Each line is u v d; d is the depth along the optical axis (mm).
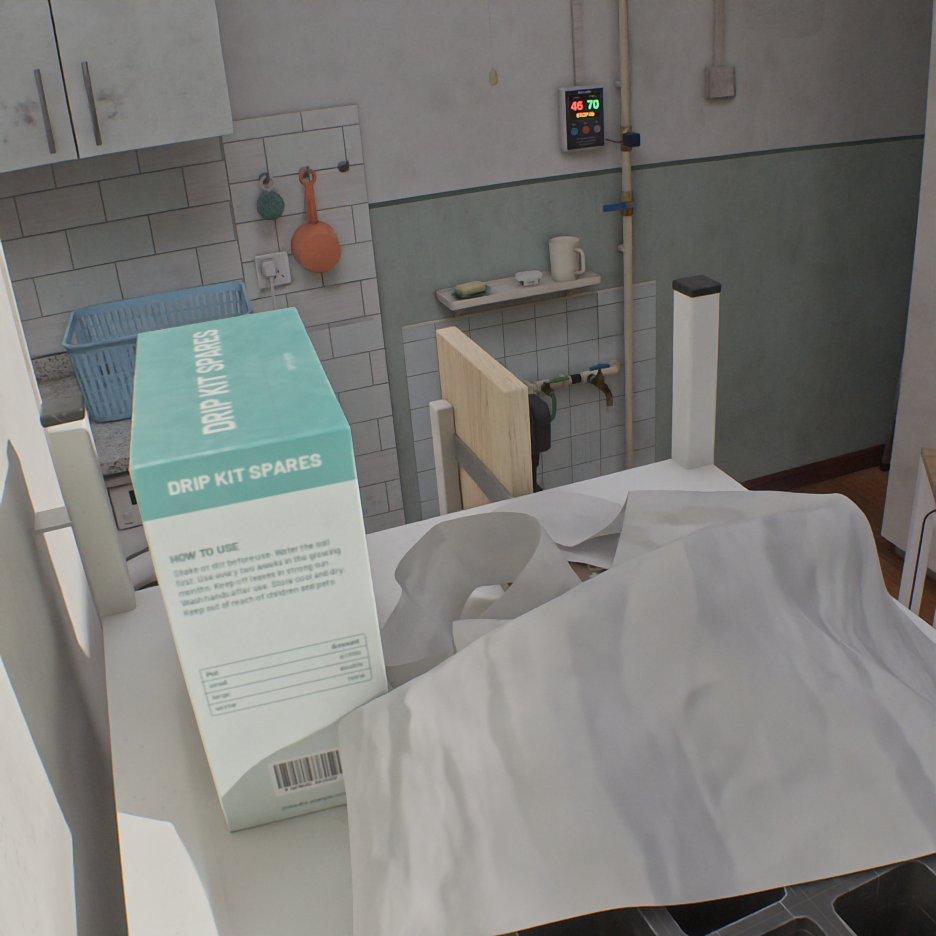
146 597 557
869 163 3007
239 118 2305
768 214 2950
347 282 2564
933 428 2656
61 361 2363
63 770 448
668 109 2692
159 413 356
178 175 2298
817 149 2918
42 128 1889
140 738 449
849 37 2797
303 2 2245
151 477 320
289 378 378
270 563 347
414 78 2414
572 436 3023
